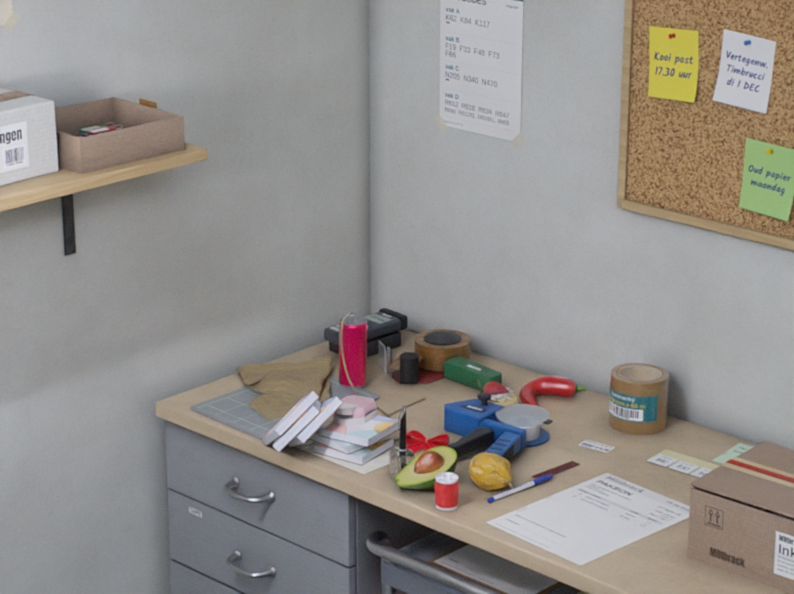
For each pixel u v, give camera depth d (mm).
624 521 3370
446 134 4048
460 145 4029
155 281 3858
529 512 3402
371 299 4314
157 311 3879
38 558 3801
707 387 3739
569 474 3549
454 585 3399
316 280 4181
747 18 3482
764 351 3631
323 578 3673
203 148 3539
